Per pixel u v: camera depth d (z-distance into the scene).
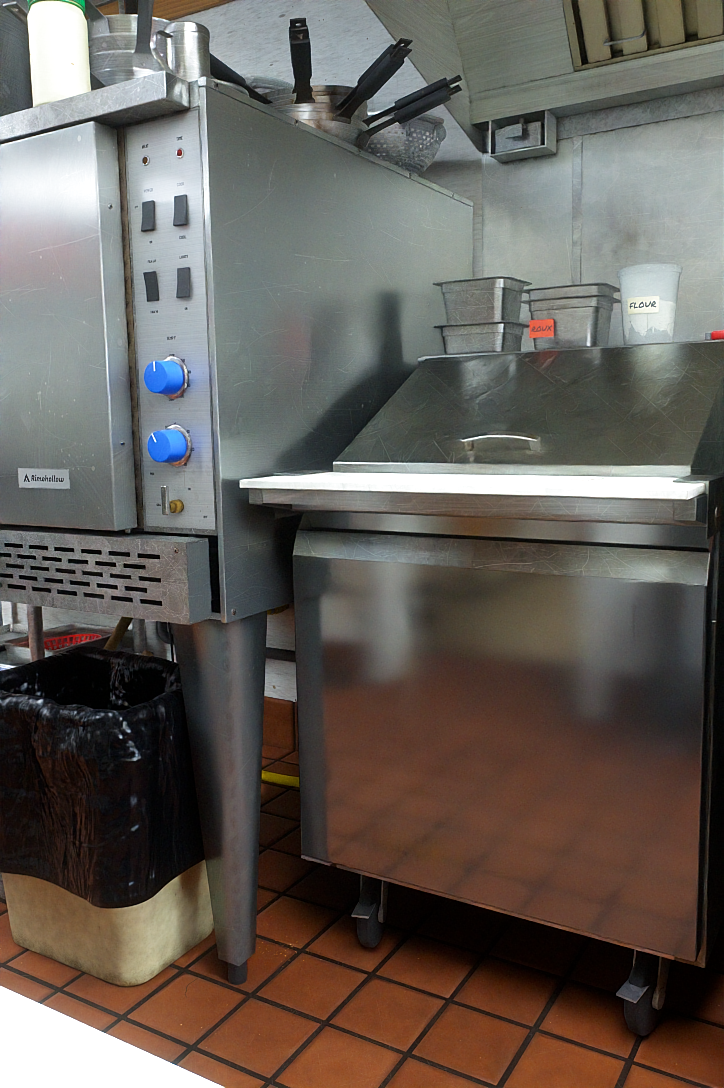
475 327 1.902
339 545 1.558
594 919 1.393
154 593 1.492
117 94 1.404
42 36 1.478
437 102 1.775
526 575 1.382
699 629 1.262
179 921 1.678
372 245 1.832
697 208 2.002
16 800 1.610
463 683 1.459
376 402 1.876
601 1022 1.492
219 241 1.432
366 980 1.618
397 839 1.560
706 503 1.194
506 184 2.213
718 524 1.270
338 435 1.758
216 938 1.609
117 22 1.799
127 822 1.479
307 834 1.659
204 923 1.744
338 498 1.407
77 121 1.455
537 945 1.712
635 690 1.318
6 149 1.542
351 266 1.768
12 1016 0.180
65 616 3.208
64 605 1.606
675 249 2.035
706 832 1.345
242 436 1.505
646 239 2.064
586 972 1.626
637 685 1.316
